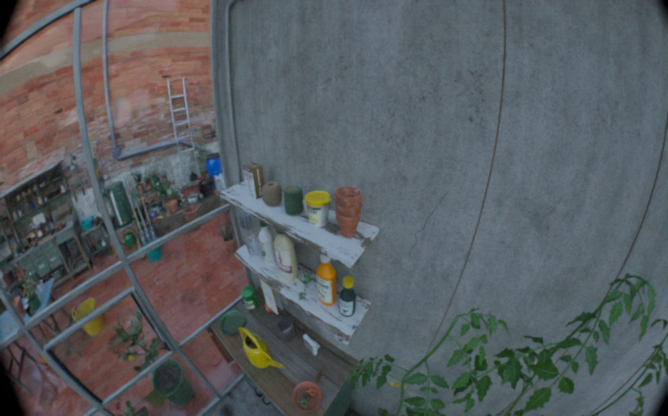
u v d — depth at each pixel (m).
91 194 2.175
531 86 0.261
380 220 0.574
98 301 1.549
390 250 0.585
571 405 0.275
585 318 0.117
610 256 0.203
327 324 0.623
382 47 0.414
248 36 0.647
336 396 0.757
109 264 2.219
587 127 0.204
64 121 1.403
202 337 1.678
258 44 0.631
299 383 0.773
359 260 0.673
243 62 0.708
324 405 0.706
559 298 0.312
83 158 1.923
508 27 0.247
